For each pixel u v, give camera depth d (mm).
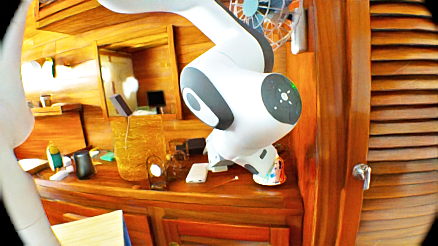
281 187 645
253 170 374
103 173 858
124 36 1040
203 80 269
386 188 343
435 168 308
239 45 309
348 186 349
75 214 727
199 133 1081
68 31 1037
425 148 315
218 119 280
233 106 270
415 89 296
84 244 461
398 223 346
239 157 354
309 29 388
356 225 359
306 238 490
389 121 323
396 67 301
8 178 285
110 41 1063
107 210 688
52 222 784
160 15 999
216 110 274
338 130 354
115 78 1112
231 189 659
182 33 994
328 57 334
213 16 331
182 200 598
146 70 1062
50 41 1181
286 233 551
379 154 332
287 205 547
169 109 1078
